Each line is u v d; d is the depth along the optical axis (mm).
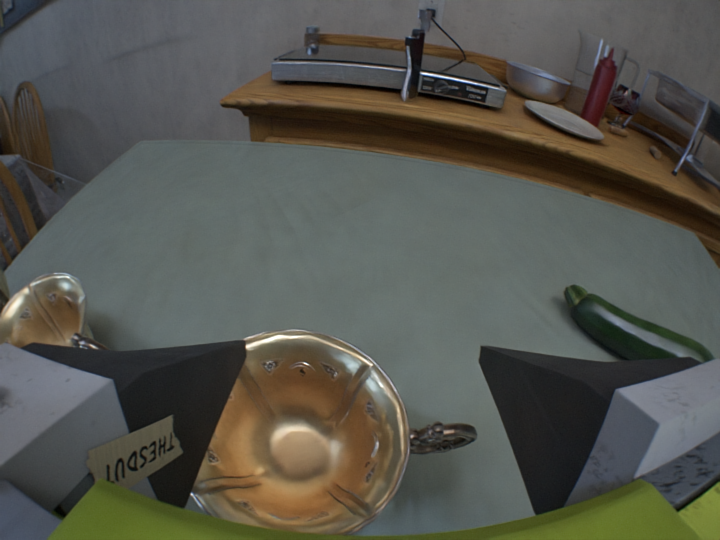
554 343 242
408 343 240
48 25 680
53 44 752
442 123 478
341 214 349
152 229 314
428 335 246
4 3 493
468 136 511
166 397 52
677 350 182
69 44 767
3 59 741
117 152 1156
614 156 462
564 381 51
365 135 555
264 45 816
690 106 419
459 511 151
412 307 265
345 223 338
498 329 252
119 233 307
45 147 856
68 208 338
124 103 980
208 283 267
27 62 789
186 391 60
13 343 124
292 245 309
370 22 739
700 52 469
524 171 544
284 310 254
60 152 1179
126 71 881
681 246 379
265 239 313
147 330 226
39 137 868
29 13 607
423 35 417
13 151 1007
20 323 133
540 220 374
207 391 70
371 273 289
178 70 884
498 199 399
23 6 549
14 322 129
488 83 484
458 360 230
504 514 147
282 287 271
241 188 377
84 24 716
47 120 1036
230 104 501
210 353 73
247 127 1028
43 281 147
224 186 379
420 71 465
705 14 368
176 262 282
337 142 567
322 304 261
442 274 294
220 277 273
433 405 204
